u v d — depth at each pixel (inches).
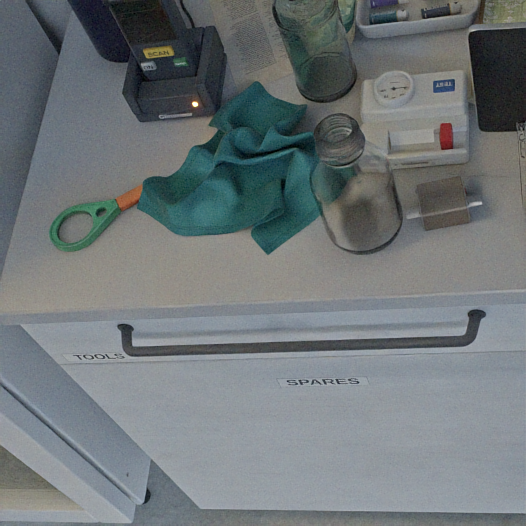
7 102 57.39
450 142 42.85
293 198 44.51
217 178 45.58
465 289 40.44
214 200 45.50
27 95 59.72
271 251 43.82
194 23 52.77
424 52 47.56
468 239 41.61
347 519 73.30
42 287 46.18
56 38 66.36
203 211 45.47
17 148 58.23
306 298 42.20
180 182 47.24
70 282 45.91
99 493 66.78
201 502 70.90
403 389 50.87
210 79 47.64
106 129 50.40
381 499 66.51
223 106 47.96
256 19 51.68
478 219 41.99
